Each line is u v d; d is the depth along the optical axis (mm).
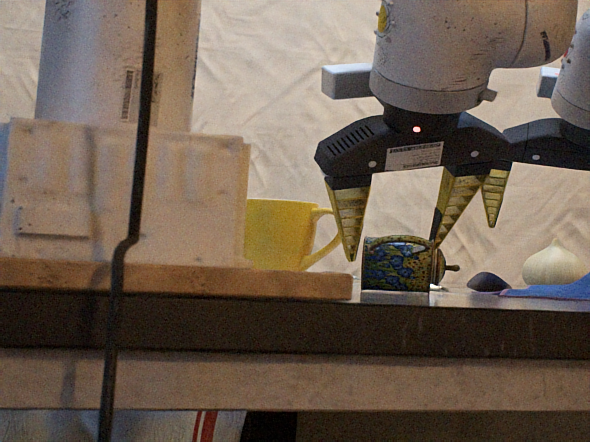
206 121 1402
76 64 516
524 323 492
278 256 1122
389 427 1662
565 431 1754
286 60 1441
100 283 445
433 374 487
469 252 1523
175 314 442
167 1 528
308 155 1430
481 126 734
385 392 480
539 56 663
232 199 488
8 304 422
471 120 736
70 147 469
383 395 479
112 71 514
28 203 462
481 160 750
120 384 443
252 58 1433
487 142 739
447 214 794
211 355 456
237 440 1477
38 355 434
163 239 478
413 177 1487
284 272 471
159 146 480
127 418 1438
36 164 464
